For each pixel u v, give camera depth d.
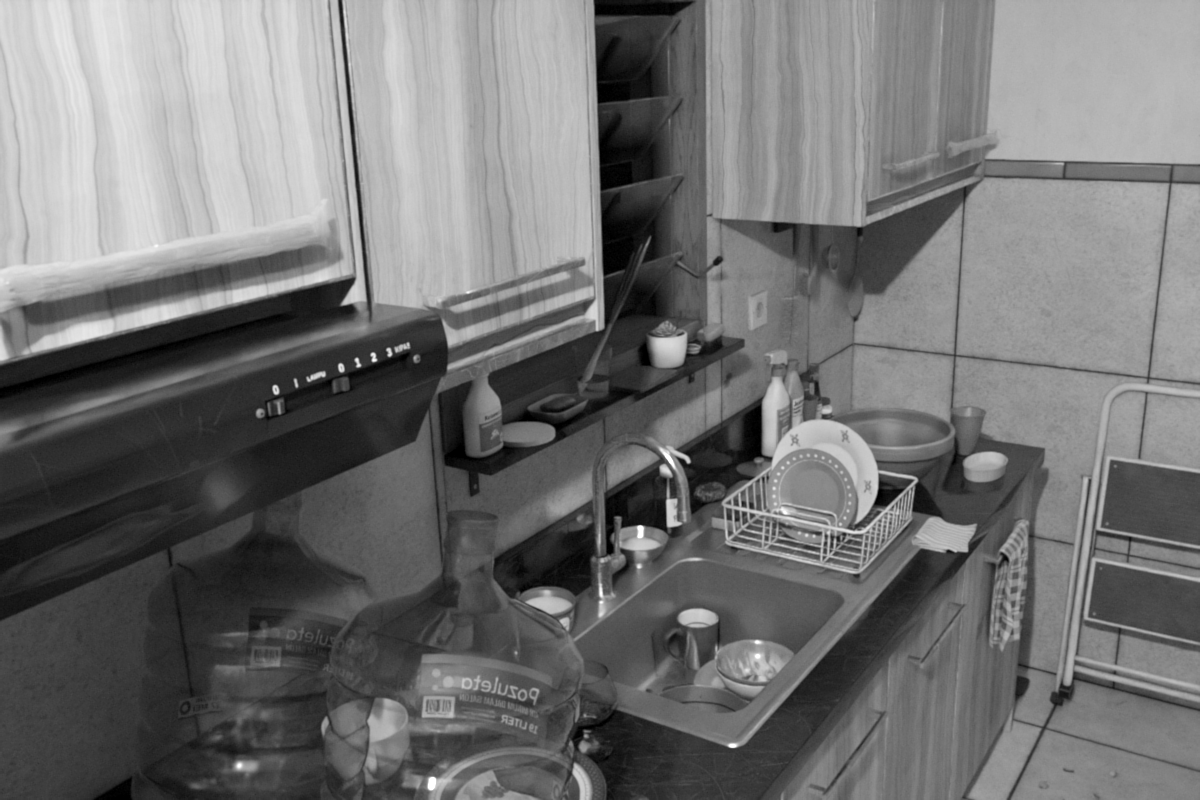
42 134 0.882
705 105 2.433
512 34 1.336
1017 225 3.035
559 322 1.533
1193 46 2.704
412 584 1.862
